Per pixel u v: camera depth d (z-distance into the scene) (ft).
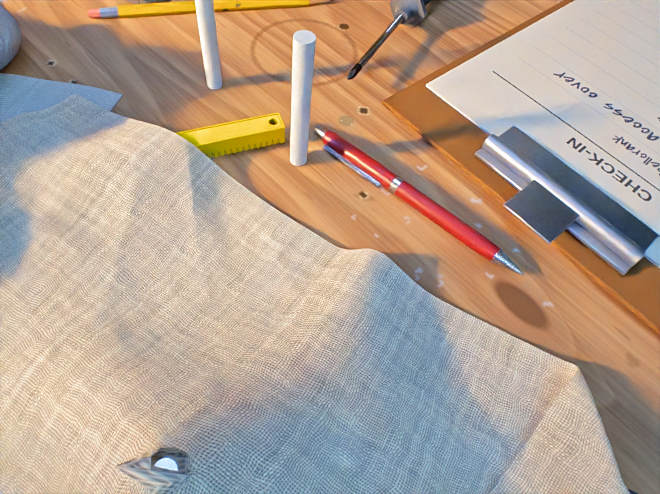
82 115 0.921
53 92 0.955
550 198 0.844
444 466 0.619
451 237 0.852
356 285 0.725
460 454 0.640
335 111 0.999
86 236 0.787
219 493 0.484
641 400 0.719
